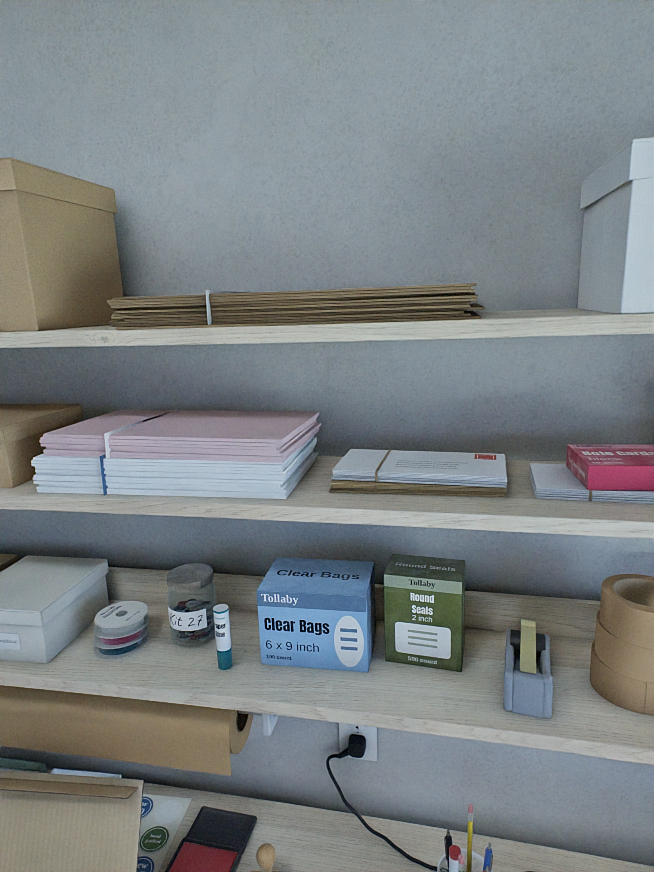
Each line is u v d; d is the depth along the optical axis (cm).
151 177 93.8
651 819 101.0
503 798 106.2
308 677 84.8
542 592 95.9
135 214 95.7
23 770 122.8
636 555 91.3
